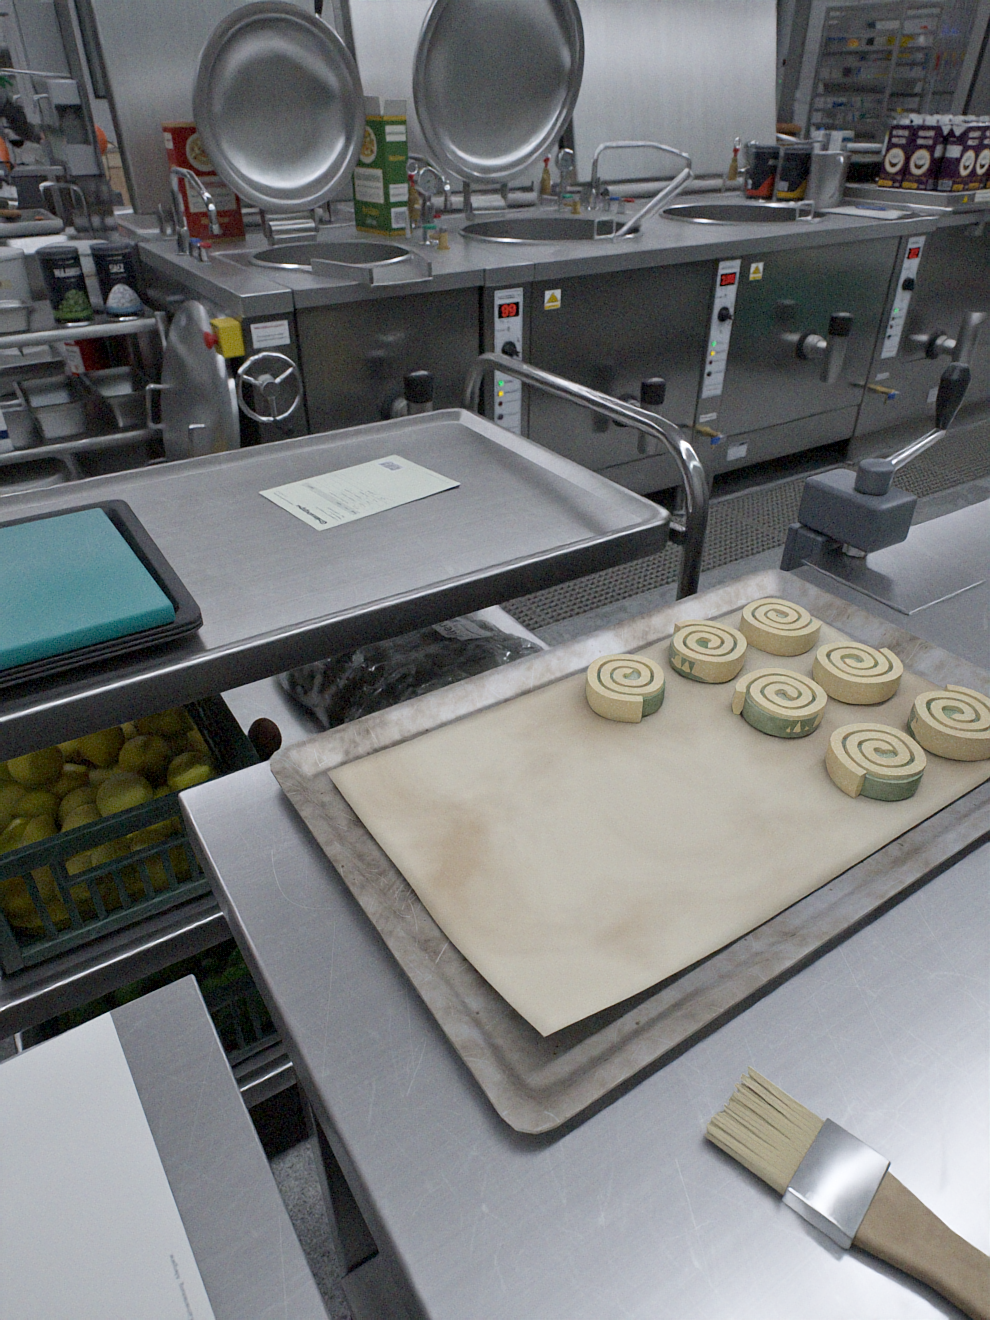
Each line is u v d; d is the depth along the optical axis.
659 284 2.466
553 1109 0.397
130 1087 0.422
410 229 2.634
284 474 1.139
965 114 3.745
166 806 0.850
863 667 0.677
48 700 0.698
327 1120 0.423
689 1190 0.382
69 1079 0.426
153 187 2.603
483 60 2.637
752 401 2.903
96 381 2.703
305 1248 1.130
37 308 2.525
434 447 1.223
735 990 0.449
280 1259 0.361
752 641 0.739
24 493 1.059
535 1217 0.374
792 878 0.526
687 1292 0.350
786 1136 0.395
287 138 2.359
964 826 0.549
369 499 1.067
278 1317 0.344
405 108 2.458
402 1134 0.404
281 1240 0.367
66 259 2.246
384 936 0.479
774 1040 0.442
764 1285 0.352
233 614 0.835
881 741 0.604
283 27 2.191
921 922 0.504
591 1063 0.430
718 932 0.492
